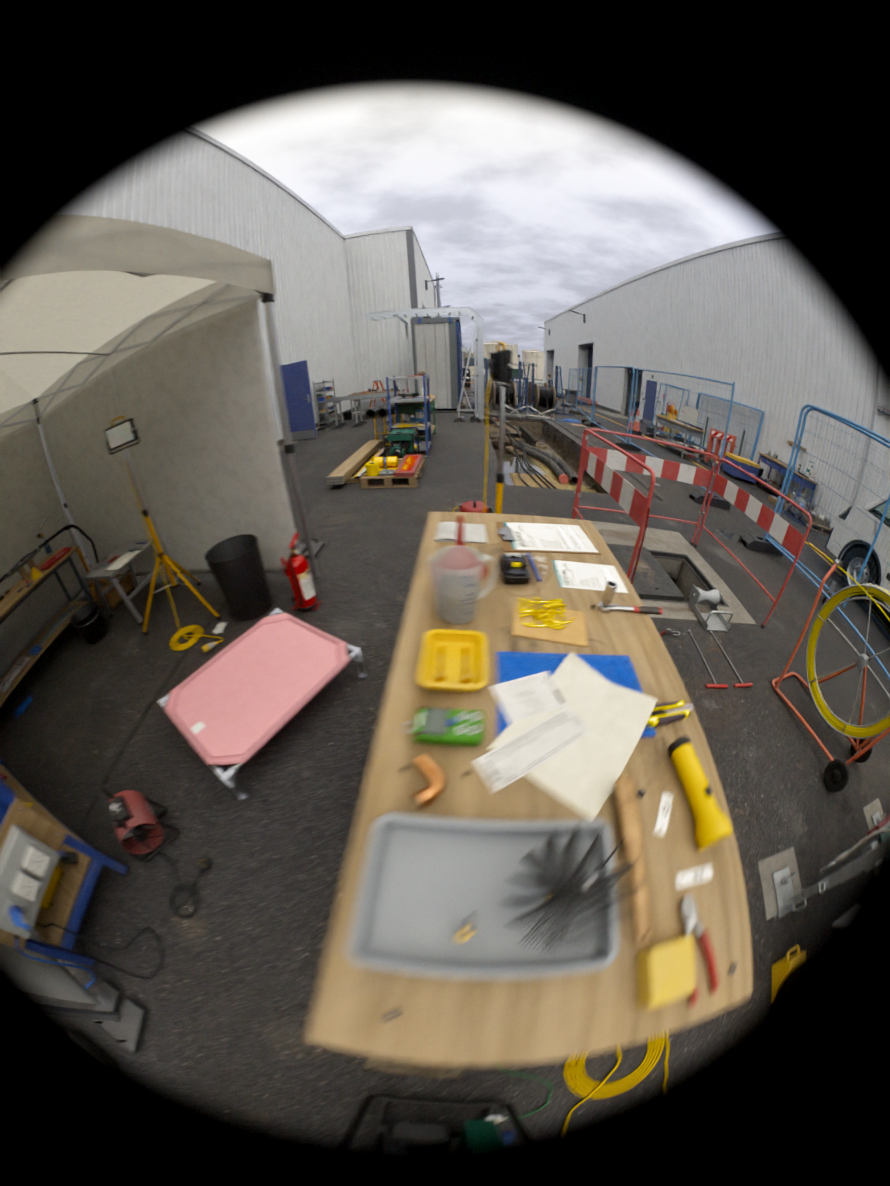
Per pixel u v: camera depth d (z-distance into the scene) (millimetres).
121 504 2409
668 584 2322
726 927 236
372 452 5537
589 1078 334
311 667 1701
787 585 2309
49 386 1652
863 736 718
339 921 357
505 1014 238
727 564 2624
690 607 2149
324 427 9179
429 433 5843
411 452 5178
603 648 723
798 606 2038
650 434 8666
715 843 347
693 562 2652
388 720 625
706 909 274
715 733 1346
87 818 1126
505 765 536
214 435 1988
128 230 404
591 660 693
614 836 412
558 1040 191
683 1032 346
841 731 903
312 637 1872
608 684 637
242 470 2149
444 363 9896
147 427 1946
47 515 2248
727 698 1492
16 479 1763
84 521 2585
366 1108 296
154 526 2519
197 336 1526
